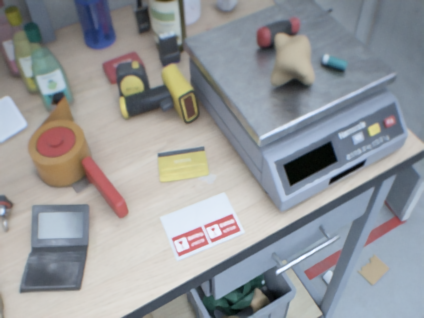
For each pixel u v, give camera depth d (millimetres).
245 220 698
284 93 694
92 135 804
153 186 738
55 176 713
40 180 747
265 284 1381
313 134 689
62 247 672
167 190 733
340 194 724
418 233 1748
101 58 926
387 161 762
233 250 668
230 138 762
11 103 793
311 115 671
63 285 628
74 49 944
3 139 788
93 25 914
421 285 1625
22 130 813
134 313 621
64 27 988
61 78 795
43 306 622
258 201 718
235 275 780
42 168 702
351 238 1035
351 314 1566
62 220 677
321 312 1346
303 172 679
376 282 1634
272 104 680
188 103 783
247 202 717
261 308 1284
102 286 638
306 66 644
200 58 744
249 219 699
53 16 979
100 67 910
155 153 778
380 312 1569
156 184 740
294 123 662
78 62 920
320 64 732
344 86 701
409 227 1764
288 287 1208
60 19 991
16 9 749
